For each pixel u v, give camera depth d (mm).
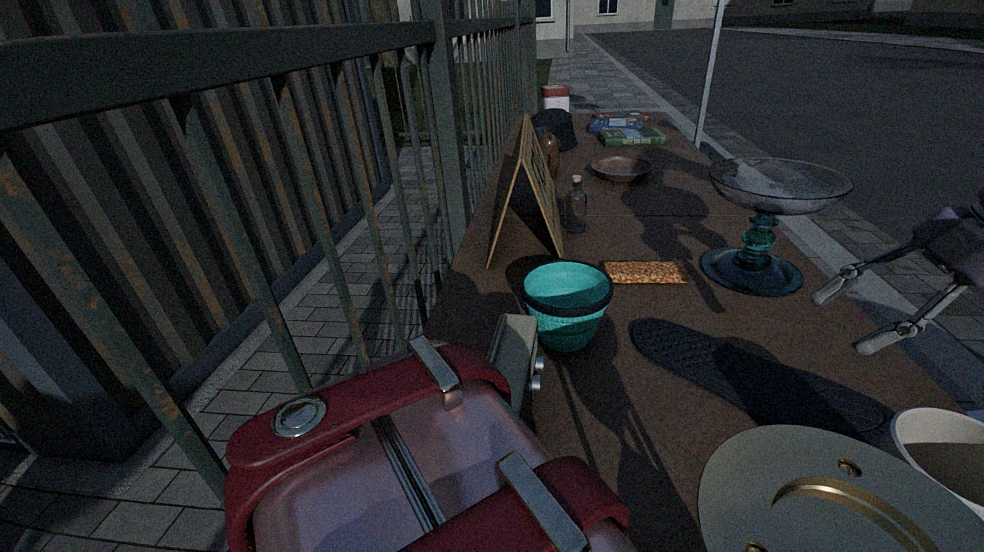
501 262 680
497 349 373
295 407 157
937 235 270
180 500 1128
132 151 1265
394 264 2188
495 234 640
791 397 408
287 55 360
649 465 363
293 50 368
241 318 1694
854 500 166
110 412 1197
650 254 677
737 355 462
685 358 460
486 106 1408
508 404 189
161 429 1336
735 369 444
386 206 2890
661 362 461
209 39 280
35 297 1039
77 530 1069
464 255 707
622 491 344
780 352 472
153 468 1217
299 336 1713
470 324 547
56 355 1066
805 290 570
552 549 118
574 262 518
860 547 152
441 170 856
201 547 1021
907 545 151
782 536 156
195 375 1479
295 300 1942
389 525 134
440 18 769
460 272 660
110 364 1206
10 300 973
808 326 507
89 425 1147
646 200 869
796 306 541
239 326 1683
